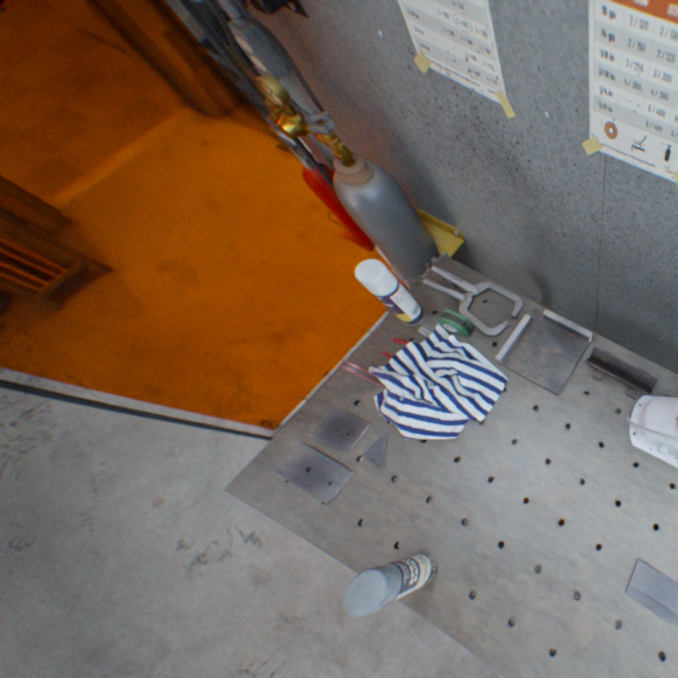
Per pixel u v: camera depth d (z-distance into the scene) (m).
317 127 0.917
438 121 0.908
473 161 0.960
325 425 0.888
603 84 0.626
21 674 1.443
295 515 0.823
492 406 0.918
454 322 0.936
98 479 1.689
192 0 0.964
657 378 0.961
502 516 0.826
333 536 0.809
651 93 0.598
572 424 0.908
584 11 0.559
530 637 0.749
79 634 1.493
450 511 0.828
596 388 0.945
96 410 1.794
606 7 0.541
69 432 1.757
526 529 0.818
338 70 0.953
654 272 0.949
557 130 0.745
